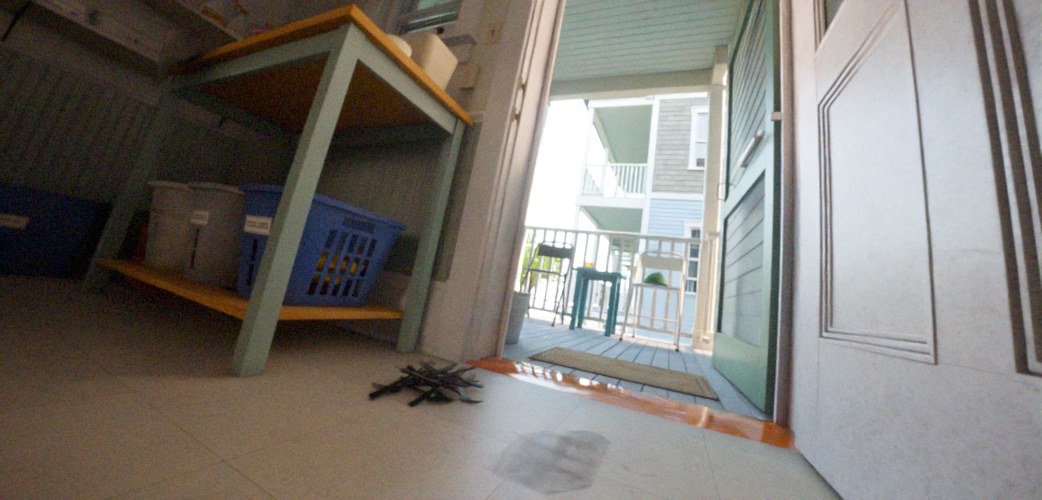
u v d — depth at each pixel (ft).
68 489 0.962
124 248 4.331
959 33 1.159
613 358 5.158
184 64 3.618
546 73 4.870
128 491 1.005
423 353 3.587
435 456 1.580
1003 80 0.997
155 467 1.134
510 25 4.386
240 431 1.468
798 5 3.021
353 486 1.252
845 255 1.964
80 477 1.017
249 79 3.739
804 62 2.791
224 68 3.364
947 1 1.222
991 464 0.911
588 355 5.093
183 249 3.455
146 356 2.082
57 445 1.135
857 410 1.611
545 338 6.351
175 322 2.966
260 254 2.613
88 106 4.675
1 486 0.920
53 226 3.755
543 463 1.685
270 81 3.718
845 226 1.993
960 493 0.997
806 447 2.126
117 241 3.546
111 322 2.609
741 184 5.000
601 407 2.742
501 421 2.138
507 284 4.264
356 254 3.172
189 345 2.444
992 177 0.991
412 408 2.098
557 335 7.090
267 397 1.858
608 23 9.240
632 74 11.213
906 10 1.461
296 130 5.167
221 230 3.000
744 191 4.778
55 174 4.449
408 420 1.916
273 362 2.441
